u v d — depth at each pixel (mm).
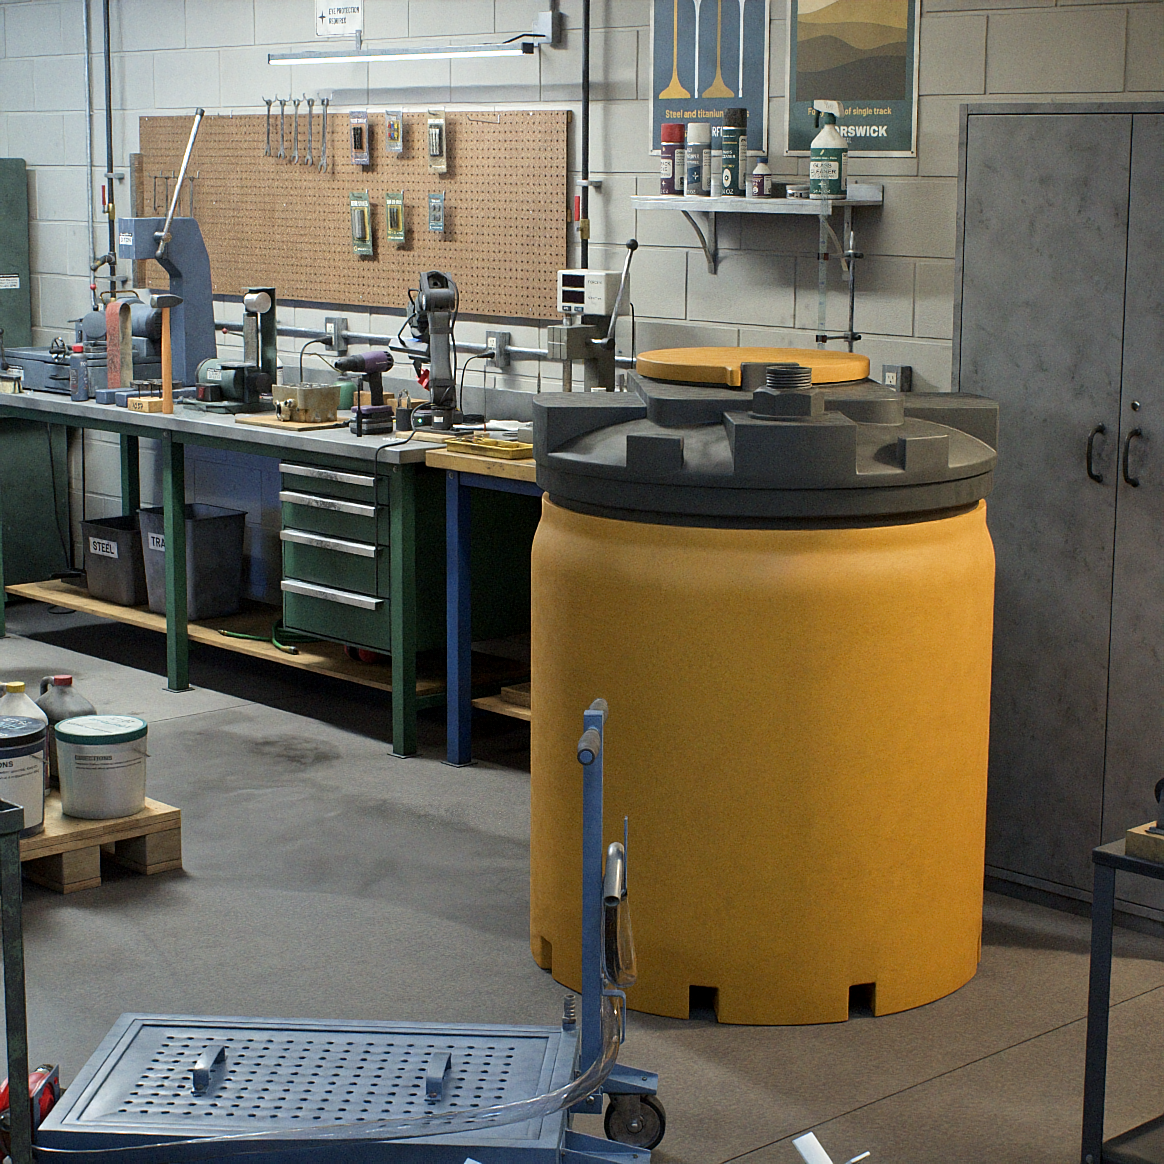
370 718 7328
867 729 4684
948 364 6141
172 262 7821
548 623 4912
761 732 4652
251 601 8249
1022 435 5408
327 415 7231
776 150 6479
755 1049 4630
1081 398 5281
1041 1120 4292
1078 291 5255
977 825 4973
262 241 8163
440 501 6896
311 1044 4149
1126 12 5641
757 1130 4244
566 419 4857
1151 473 5172
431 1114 3849
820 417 4622
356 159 7695
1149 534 5194
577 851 4887
